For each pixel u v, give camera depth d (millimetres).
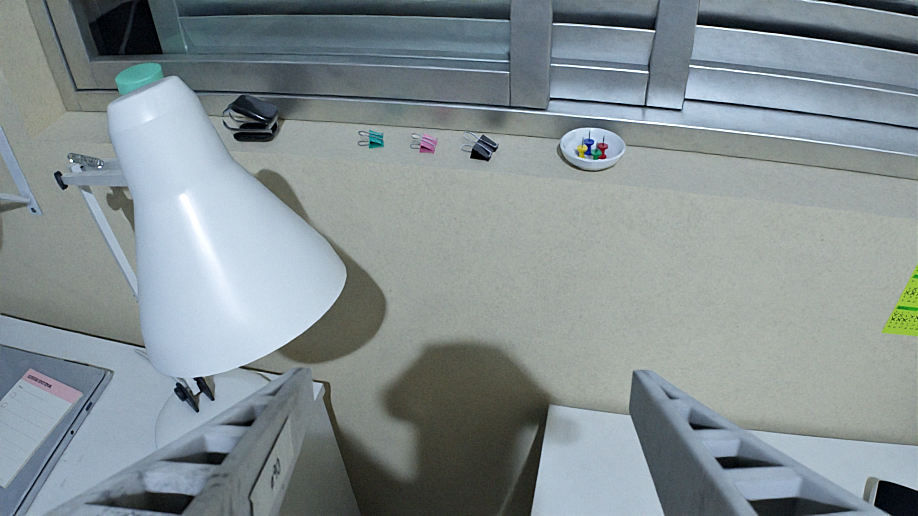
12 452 641
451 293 645
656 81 545
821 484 81
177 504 86
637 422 125
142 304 338
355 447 892
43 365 747
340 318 710
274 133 597
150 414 714
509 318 650
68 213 705
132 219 684
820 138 518
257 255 331
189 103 318
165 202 317
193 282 319
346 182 581
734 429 100
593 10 526
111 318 829
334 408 836
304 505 733
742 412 667
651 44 530
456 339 689
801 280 538
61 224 722
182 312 321
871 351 571
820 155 522
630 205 530
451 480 893
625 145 531
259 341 327
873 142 512
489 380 723
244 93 620
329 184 587
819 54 518
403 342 712
